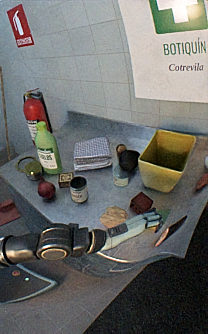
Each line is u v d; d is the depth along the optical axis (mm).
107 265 233
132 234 162
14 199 872
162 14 385
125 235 171
